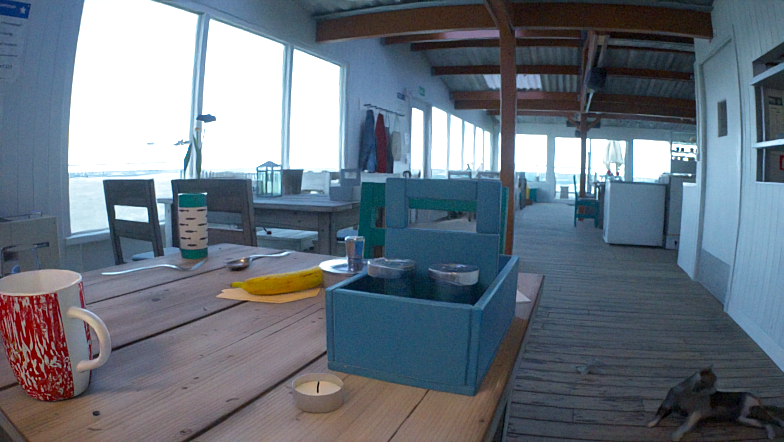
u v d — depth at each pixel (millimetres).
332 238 2080
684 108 7392
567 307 2974
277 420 287
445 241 437
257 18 3255
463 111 9846
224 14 2915
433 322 337
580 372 1943
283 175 2757
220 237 1721
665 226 5236
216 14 2837
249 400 315
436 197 437
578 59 6487
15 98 1523
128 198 1864
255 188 2708
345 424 289
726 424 1281
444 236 437
